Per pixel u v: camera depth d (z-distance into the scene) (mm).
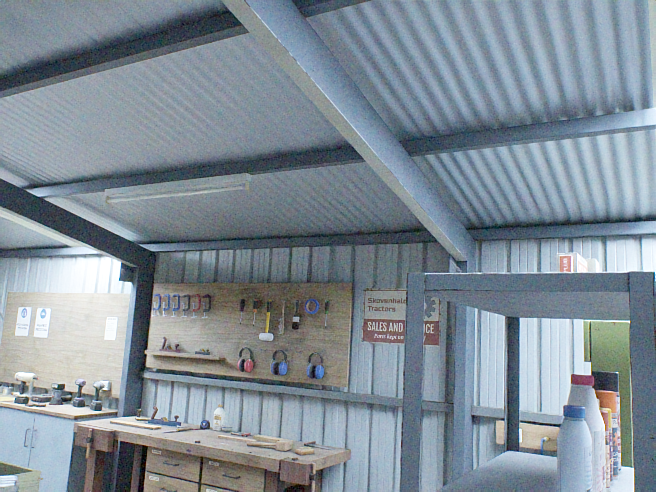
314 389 4372
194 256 5275
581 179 3173
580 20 2088
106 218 5042
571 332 3648
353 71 2568
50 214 4573
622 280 912
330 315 4371
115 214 4924
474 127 2836
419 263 4195
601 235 3579
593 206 3438
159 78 2839
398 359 4182
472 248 3921
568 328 3656
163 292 5254
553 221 3736
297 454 3842
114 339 5486
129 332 5243
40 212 4500
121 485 5079
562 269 1319
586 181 3172
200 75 2761
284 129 3150
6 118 3509
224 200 4252
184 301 5112
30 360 6050
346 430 4291
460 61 2394
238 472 3856
